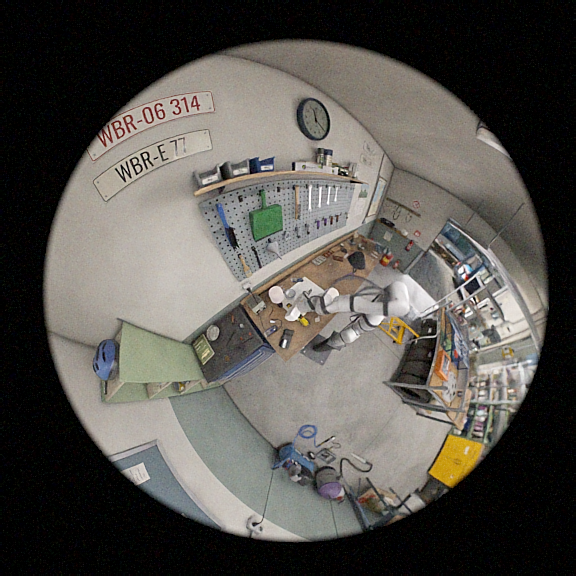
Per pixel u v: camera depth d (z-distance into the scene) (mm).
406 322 1168
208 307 783
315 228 1054
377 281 2380
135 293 260
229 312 980
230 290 868
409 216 1570
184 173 187
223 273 720
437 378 471
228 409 886
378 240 2726
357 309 378
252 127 180
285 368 1474
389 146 456
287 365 1501
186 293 562
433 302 1978
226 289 829
